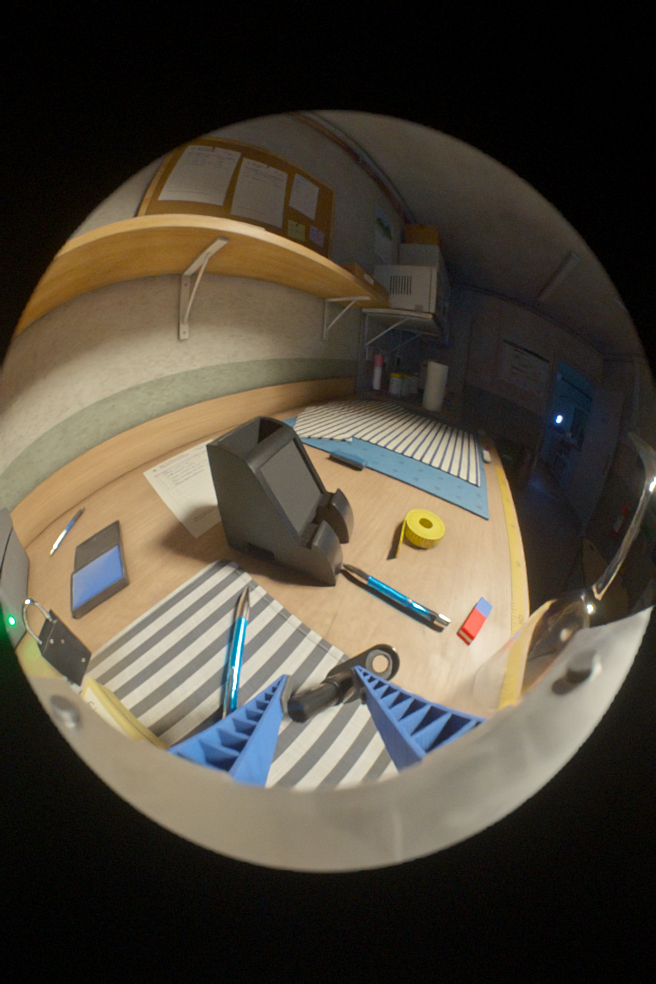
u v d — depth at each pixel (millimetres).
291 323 657
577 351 1081
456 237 937
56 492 195
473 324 2169
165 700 92
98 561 165
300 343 733
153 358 348
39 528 145
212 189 150
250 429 236
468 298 2006
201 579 201
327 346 863
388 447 514
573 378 2883
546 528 1655
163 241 132
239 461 177
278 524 197
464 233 812
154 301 276
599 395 959
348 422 651
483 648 146
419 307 801
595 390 1065
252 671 136
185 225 122
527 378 1955
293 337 693
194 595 183
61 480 205
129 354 290
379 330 1175
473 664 135
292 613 189
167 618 155
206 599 183
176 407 456
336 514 251
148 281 231
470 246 970
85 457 259
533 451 2138
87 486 277
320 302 717
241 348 549
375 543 270
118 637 116
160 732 66
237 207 251
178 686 107
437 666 142
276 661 147
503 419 2471
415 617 186
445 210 615
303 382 802
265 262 351
